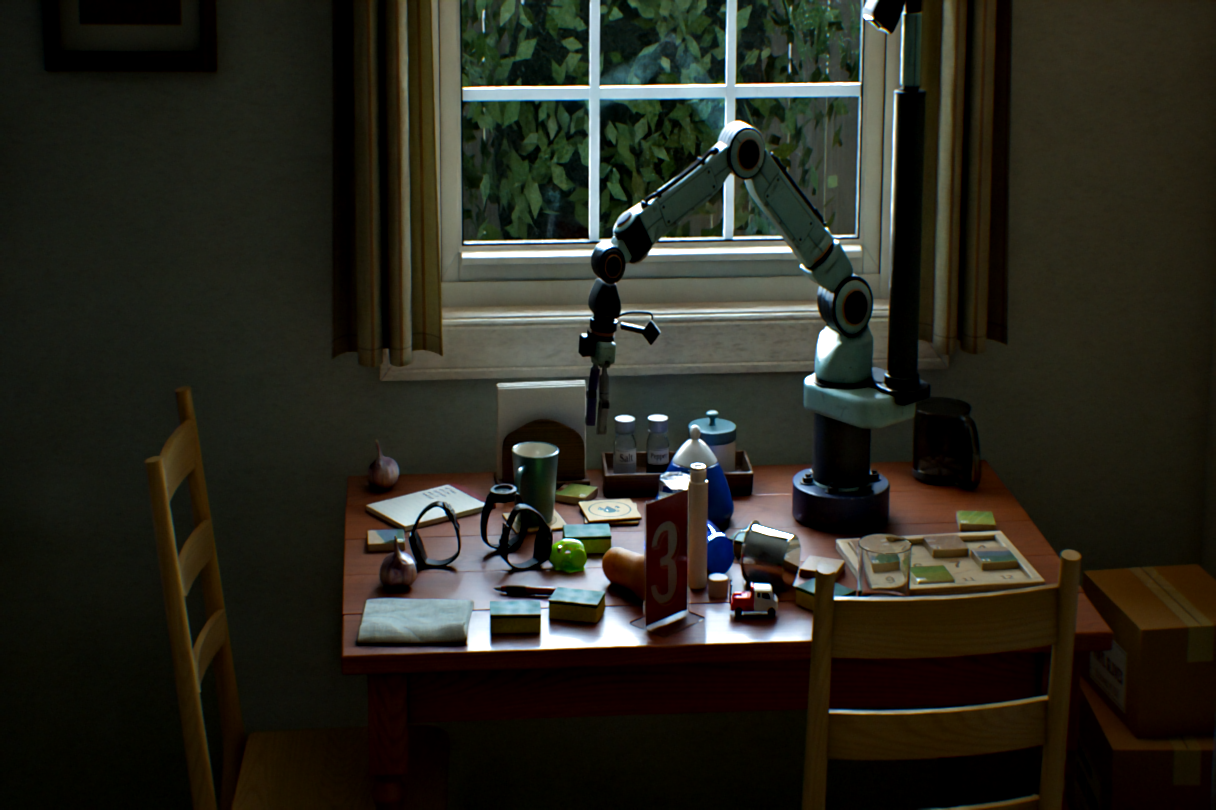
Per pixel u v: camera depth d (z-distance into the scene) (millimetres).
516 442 4332
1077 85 4501
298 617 4548
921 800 4731
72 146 4351
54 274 4390
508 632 3734
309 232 4418
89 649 4522
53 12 4283
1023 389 4598
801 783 4702
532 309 4521
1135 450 4641
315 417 4481
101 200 4373
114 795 4578
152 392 4445
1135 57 4501
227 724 4262
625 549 3910
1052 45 4483
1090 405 4616
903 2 3992
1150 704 4206
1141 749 4174
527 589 3877
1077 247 4557
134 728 4558
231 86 4357
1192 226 4570
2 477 4448
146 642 4530
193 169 4378
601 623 3774
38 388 4424
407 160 4261
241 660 4553
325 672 4572
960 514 4208
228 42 4343
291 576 4532
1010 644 3452
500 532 4150
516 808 4657
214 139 4372
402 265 4277
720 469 4190
